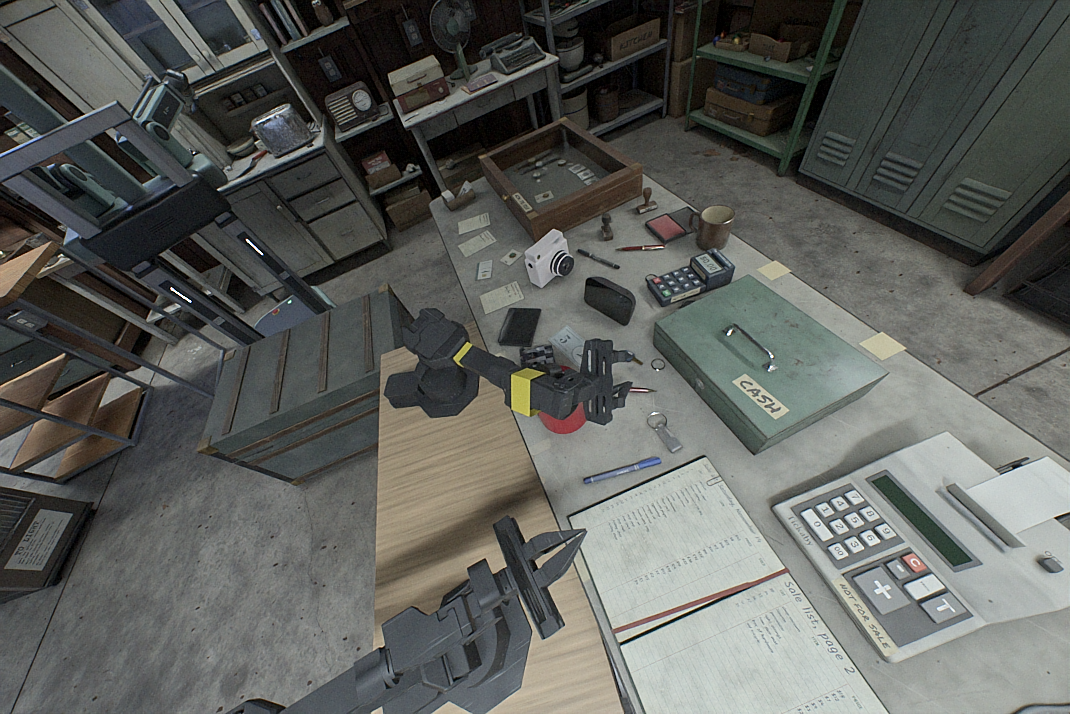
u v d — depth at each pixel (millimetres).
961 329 1369
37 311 1550
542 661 658
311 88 2424
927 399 624
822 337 645
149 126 1357
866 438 612
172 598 1535
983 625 437
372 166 2569
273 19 1988
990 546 446
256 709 431
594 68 2553
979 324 1364
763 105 2121
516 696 639
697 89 2739
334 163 2207
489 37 2569
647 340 840
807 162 1942
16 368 2381
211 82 1968
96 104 1867
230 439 1327
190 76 1910
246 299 2889
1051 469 461
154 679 1360
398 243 2804
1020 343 1290
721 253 863
